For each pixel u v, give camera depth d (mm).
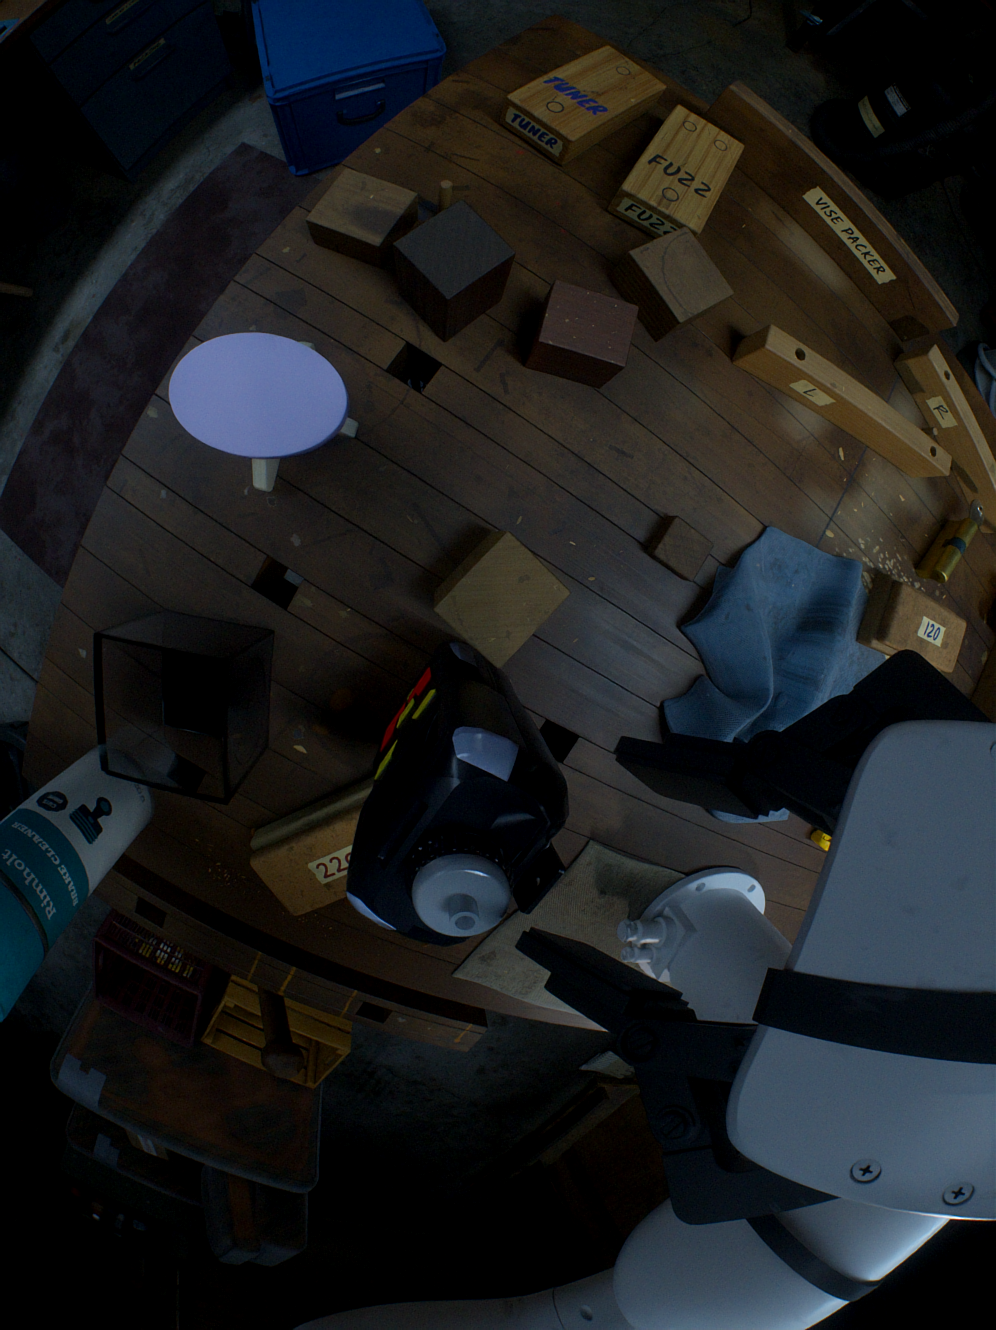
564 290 243
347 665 285
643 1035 88
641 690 342
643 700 343
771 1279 62
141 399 854
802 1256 66
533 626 238
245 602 262
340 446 266
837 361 352
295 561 268
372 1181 1371
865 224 284
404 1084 1318
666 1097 78
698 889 373
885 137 1050
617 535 321
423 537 288
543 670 320
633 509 322
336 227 216
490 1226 1686
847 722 116
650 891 371
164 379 224
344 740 290
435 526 289
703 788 131
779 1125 56
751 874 401
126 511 229
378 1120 1316
